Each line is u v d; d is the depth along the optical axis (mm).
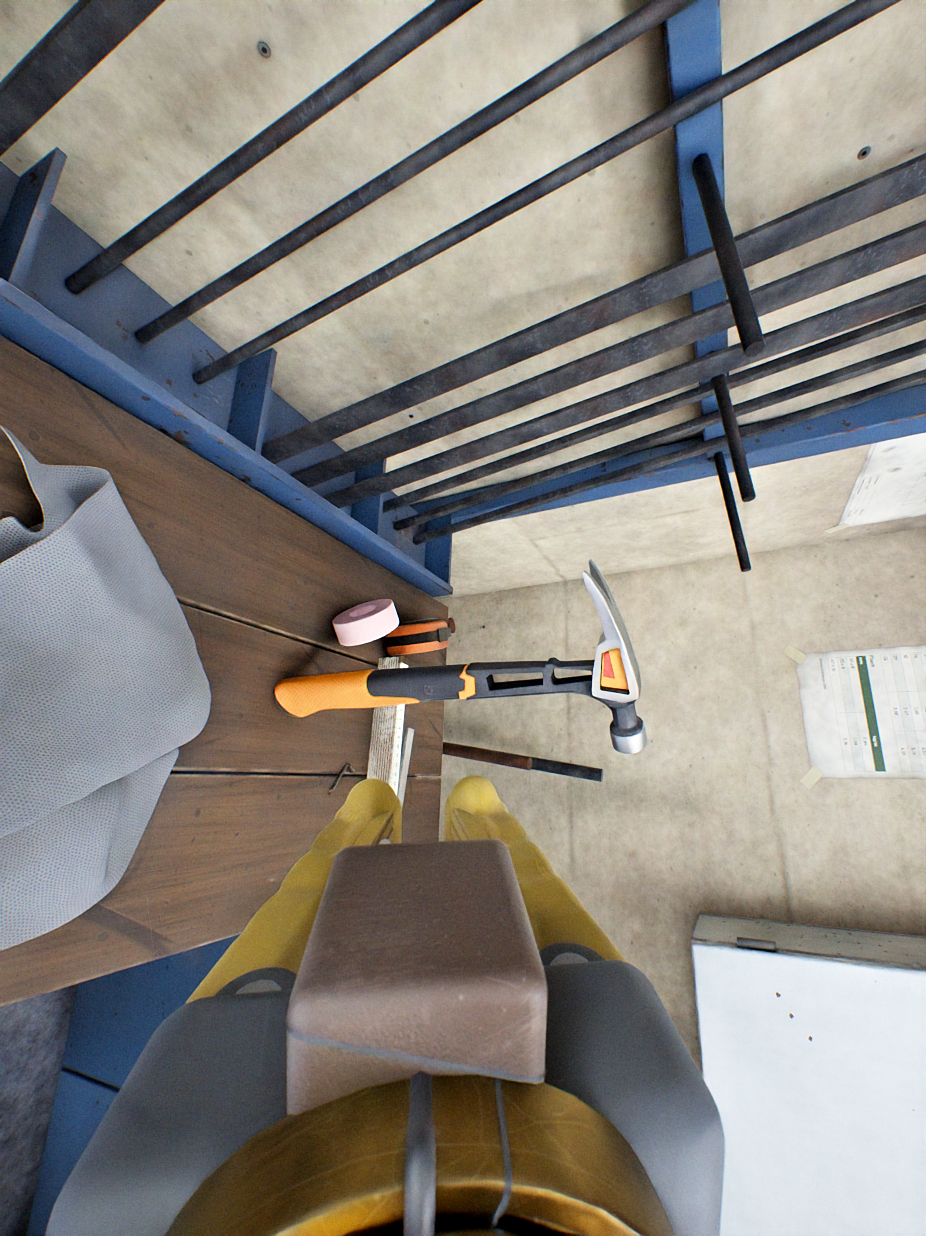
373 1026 60
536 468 766
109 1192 59
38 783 298
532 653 1180
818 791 892
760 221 425
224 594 450
